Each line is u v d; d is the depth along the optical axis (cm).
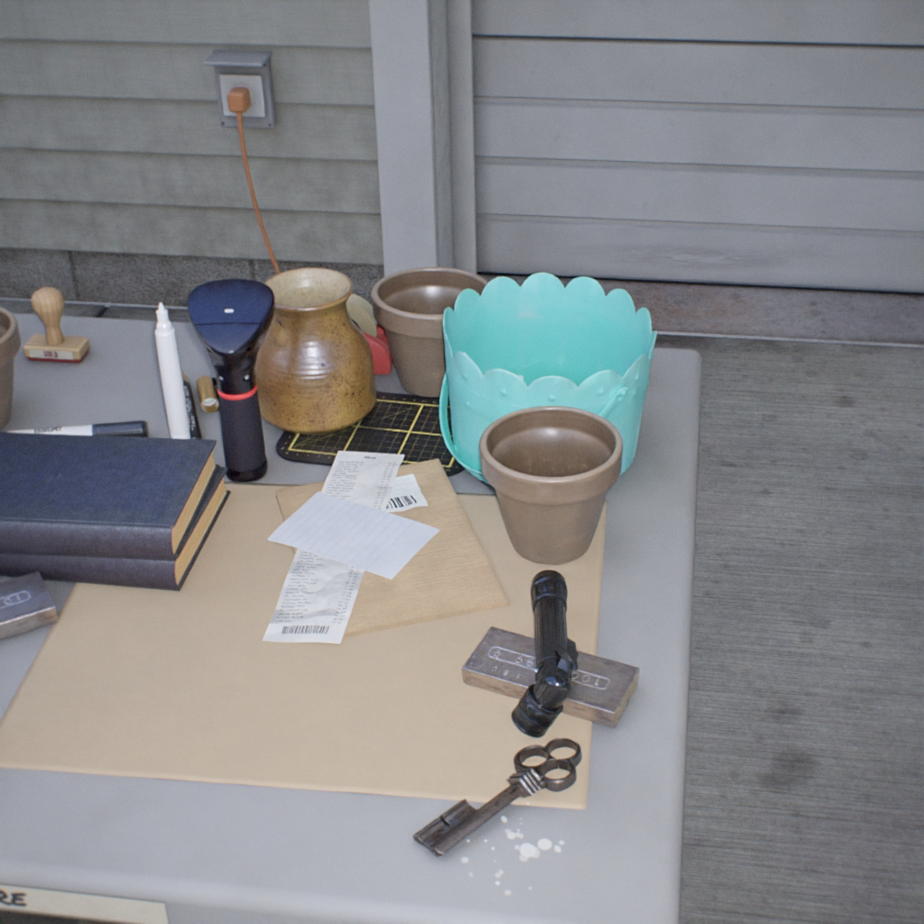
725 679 217.8
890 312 313.6
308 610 114.7
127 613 115.6
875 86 295.7
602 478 113.4
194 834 96.2
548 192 318.9
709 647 223.9
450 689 107.3
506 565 119.6
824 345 302.1
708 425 277.3
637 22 296.2
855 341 303.8
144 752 102.6
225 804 98.4
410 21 276.8
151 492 118.4
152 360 149.9
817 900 183.2
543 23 299.2
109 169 307.3
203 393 140.9
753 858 189.1
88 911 94.6
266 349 134.6
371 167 298.3
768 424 277.0
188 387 142.3
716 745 206.3
